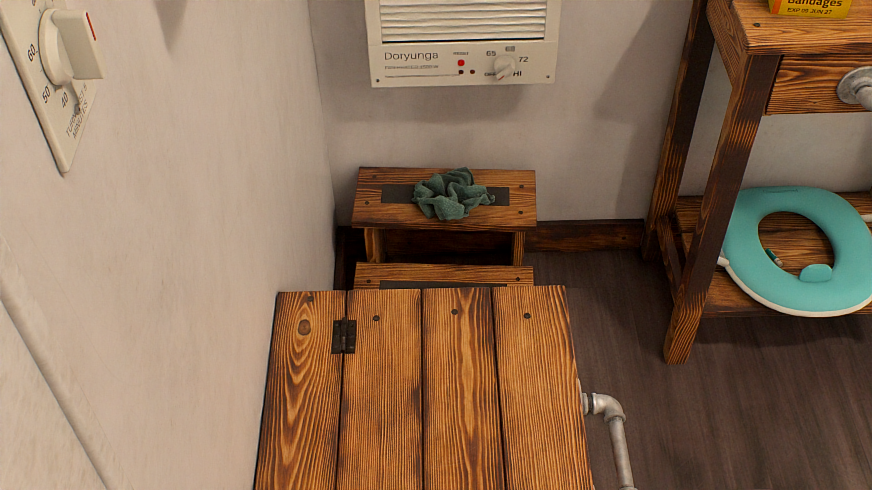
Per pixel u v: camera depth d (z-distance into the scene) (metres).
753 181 1.903
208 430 0.832
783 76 1.320
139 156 0.655
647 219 1.955
